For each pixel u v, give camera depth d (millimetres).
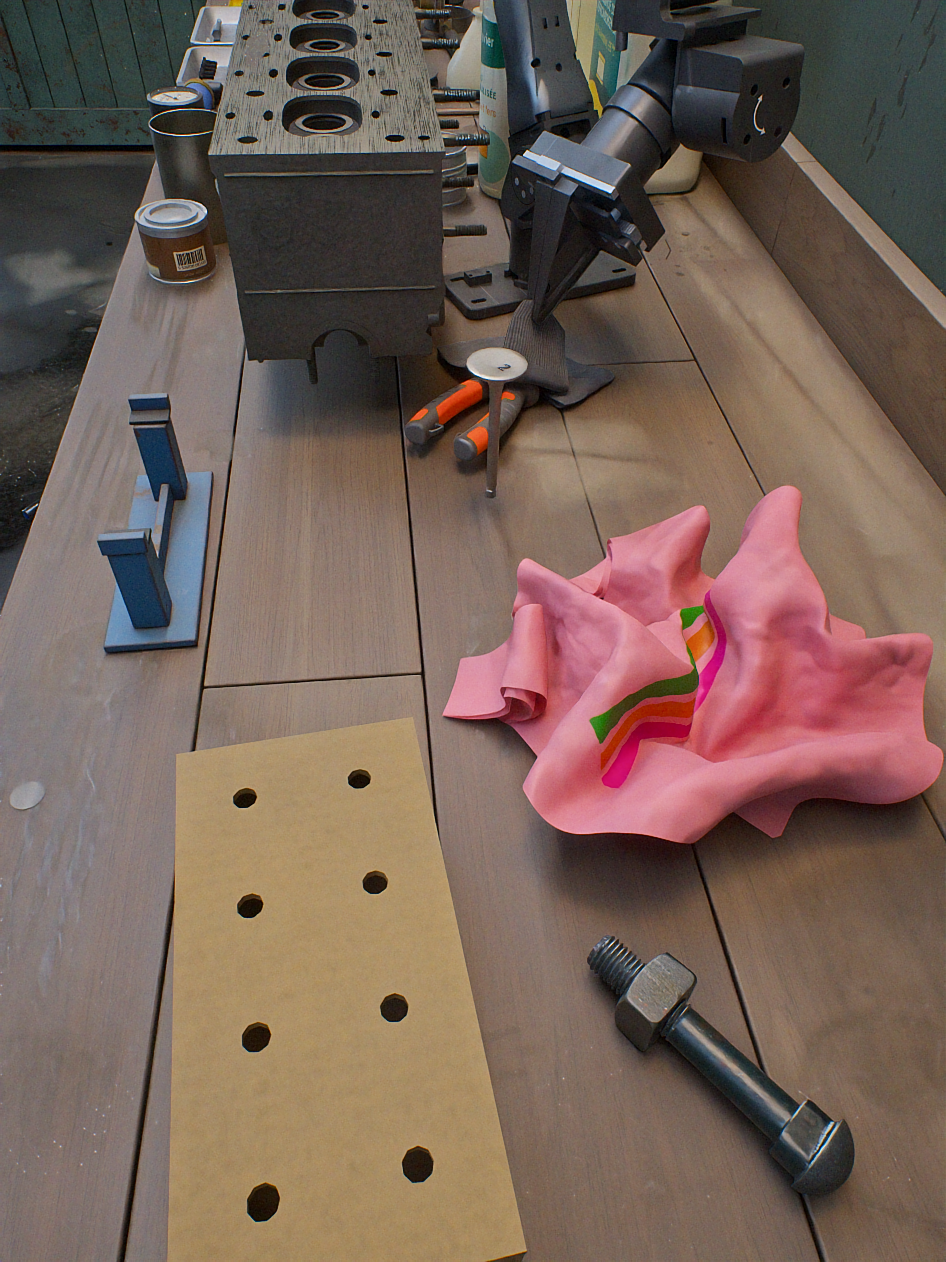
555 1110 394
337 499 677
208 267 906
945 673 568
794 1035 417
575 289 888
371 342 670
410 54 715
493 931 448
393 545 643
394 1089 304
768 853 480
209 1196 283
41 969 433
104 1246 360
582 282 895
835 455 723
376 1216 280
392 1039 315
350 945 337
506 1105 395
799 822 493
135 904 455
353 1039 315
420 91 657
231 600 602
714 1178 378
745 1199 373
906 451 728
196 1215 280
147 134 3392
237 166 576
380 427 741
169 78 3293
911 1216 371
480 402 769
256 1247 274
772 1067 407
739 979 434
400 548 640
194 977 329
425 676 561
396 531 653
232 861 360
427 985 328
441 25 1470
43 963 435
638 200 656
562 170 669
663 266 945
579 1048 411
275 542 643
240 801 424
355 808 377
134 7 3137
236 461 707
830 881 469
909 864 477
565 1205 370
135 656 567
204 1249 274
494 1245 275
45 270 2802
